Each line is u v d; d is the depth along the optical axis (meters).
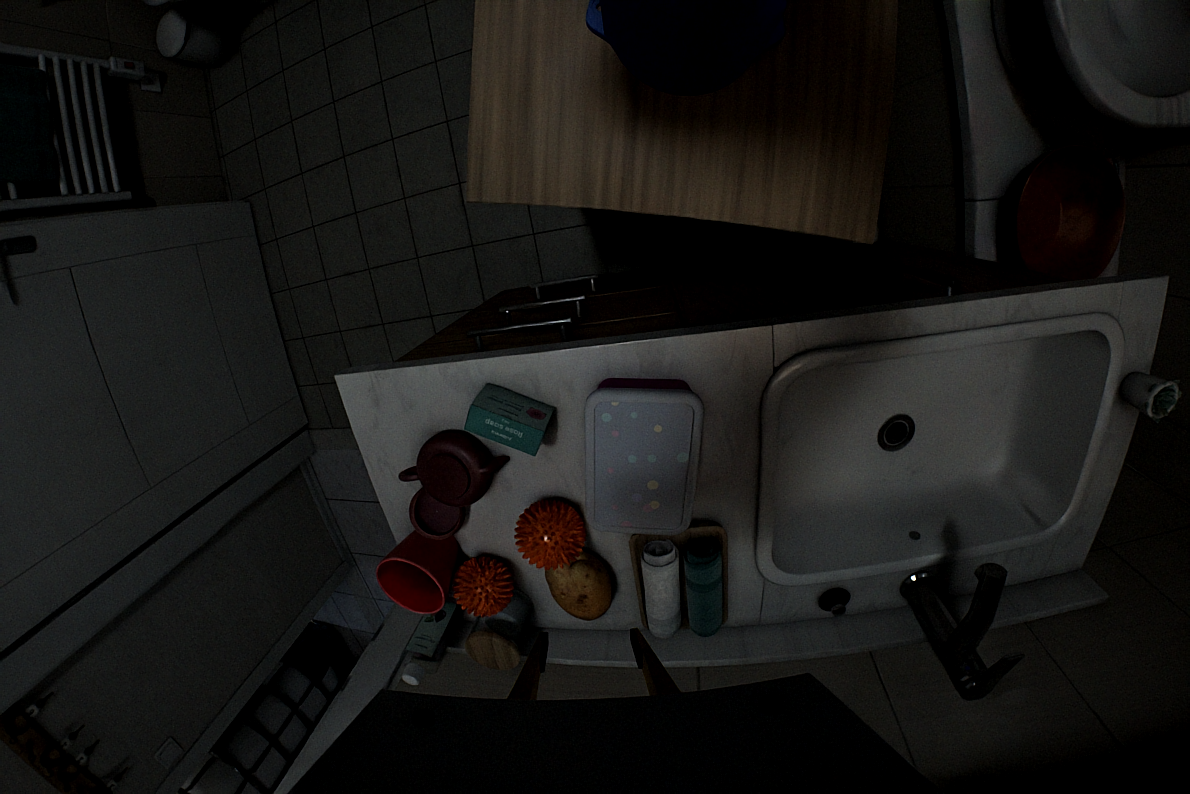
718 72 0.328
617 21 0.309
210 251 1.316
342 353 1.600
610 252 1.274
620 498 0.466
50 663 0.661
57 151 0.824
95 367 0.911
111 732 0.776
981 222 0.638
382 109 1.284
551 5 0.368
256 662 1.329
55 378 0.802
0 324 0.677
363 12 1.192
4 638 0.573
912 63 0.737
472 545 0.614
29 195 0.810
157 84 1.174
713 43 0.270
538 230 1.301
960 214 0.708
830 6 0.310
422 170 1.320
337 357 1.612
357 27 1.212
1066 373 0.393
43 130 0.774
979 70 0.556
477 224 1.336
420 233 1.386
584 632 0.617
